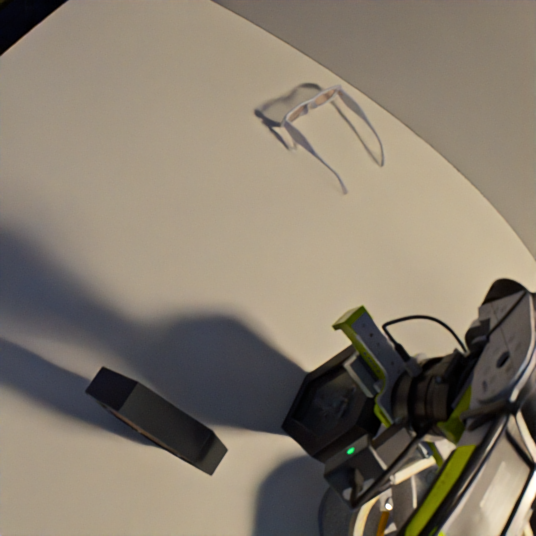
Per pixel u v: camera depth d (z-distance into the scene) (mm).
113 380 440
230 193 690
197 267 654
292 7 712
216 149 712
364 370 372
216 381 607
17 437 584
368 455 292
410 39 591
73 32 784
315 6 677
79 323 629
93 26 789
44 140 714
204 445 393
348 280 651
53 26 789
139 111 732
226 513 556
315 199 689
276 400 600
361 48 682
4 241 663
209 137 719
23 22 1812
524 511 147
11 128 720
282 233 671
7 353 616
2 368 610
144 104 736
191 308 637
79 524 552
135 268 653
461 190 704
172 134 719
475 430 184
